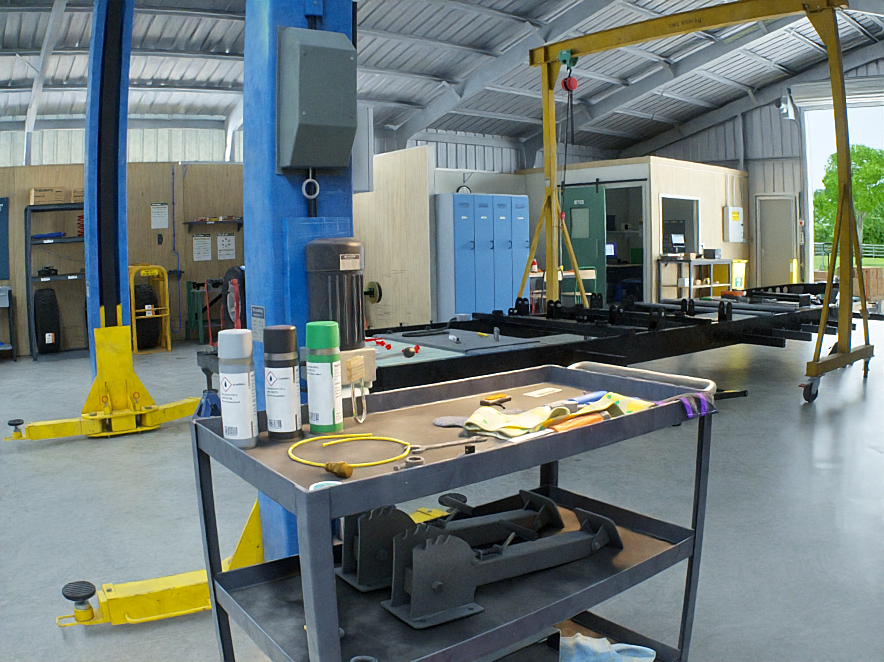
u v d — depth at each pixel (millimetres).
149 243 9248
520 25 8894
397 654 1165
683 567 2566
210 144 9928
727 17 6012
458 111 11457
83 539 2826
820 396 5285
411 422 1489
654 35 6723
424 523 1527
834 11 5122
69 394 5931
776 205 12279
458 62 9786
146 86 8430
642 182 11033
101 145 4568
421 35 8825
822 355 7226
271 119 1978
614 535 1553
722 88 12029
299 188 2051
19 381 6525
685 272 11609
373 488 1001
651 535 1639
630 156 14758
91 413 4465
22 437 4187
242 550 2247
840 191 5274
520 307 6201
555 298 8215
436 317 9231
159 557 2711
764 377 6168
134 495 3434
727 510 3105
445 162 12424
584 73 10648
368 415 1556
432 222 9082
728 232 12173
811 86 10836
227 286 8169
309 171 2048
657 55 10285
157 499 3394
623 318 5336
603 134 13863
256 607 1325
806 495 3187
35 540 2757
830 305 6787
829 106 10981
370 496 999
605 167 11620
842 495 3125
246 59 2086
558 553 1482
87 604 2025
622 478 3661
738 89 12147
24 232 8137
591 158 14575
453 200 8787
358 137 2179
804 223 11734
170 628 2150
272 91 1971
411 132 11331
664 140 14015
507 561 1394
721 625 2101
